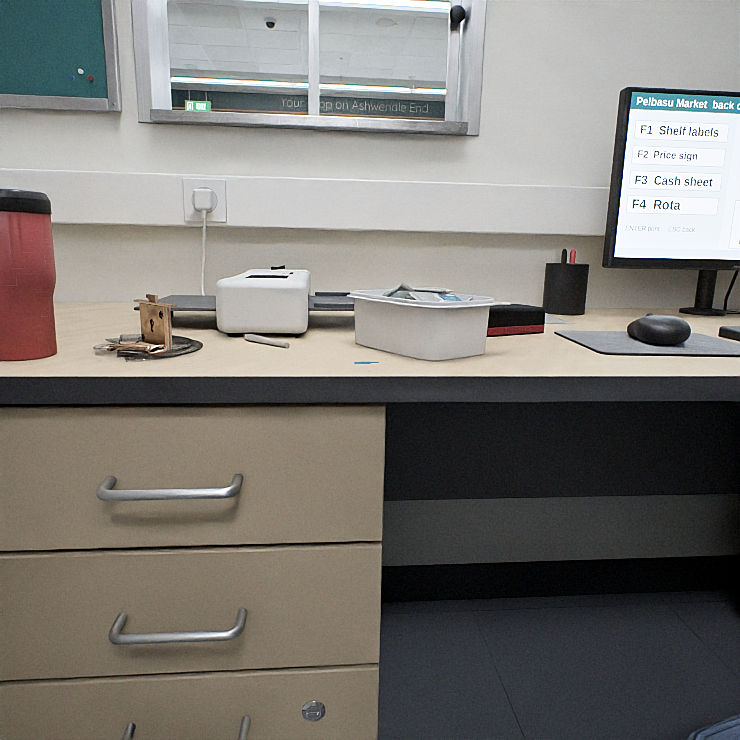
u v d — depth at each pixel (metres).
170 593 0.614
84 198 1.116
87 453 0.574
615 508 1.419
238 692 0.647
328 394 0.567
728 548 1.473
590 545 1.434
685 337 0.747
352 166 1.193
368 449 0.600
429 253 1.245
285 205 1.152
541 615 1.375
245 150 1.168
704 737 0.497
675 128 1.045
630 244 1.083
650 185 1.063
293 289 0.765
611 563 1.445
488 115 1.196
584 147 1.228
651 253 1.090
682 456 1.336
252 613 0.628
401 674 1.176
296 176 1.187
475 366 0.622
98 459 0.577
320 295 1.045
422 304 0.632
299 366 0.604
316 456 0.597
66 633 0.613
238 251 1.208
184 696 0.642
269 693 0.651
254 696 0.650
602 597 1.452
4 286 0.578
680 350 0.728
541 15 1.165
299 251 1.220
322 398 0.567
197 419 0.577
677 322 0.753
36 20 1.075
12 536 0.585
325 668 0.656
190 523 0.600
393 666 1.198
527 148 1.217
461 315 0.650
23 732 0.633
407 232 1.232
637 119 1.035
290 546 0.622
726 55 1.214
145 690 0.636
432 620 1.348
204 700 0.646
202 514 0.599
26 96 1.095
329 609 0.636
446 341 0.648
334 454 0.598
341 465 0.601
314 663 0.648
